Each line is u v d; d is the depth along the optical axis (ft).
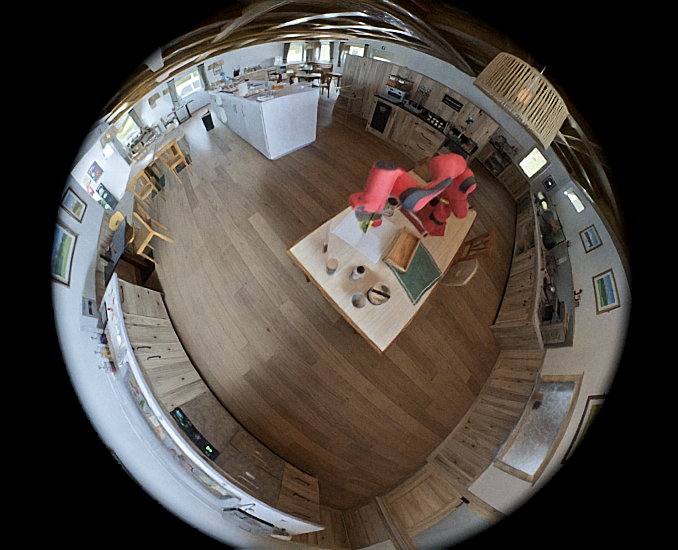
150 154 3.563
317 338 5.110
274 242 5.771
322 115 9.011
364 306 2.912
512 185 10.420
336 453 3.890
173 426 1.335
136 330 2.060
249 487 1.317
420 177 4.440
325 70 9.559
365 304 2.931
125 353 1.294
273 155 6.473
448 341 5.653
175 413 1.706
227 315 4.829
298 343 4.979
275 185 6.490
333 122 8.758
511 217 9.538
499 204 9.525
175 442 1.034
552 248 5.258
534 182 7.659
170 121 4.953
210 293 4.907
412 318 3.169
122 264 3.263
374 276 3.295
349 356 5.082
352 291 3.153
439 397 4.949
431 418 4.645
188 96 6.252
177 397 2.174
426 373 5.198
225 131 7.611
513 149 7.526
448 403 4.889
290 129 5.745
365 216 2.015
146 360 1.912
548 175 5.525
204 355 4.255
